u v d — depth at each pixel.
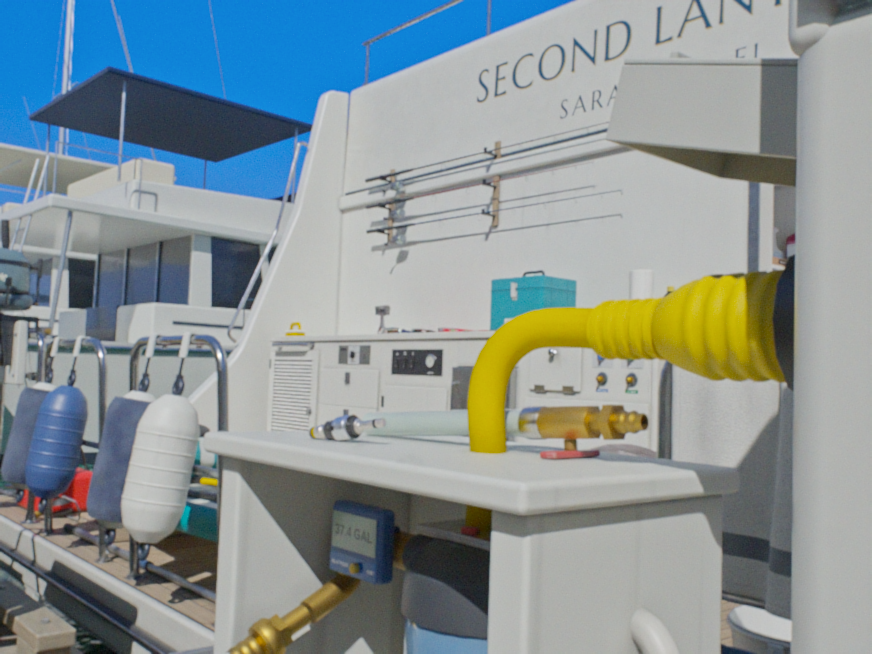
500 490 0.459
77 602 2.905
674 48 3.850
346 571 0.713
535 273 4.043
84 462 4.171
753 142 0.428
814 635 0.323
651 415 3.147
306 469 0.607
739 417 1.163
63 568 3.037
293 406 5.031
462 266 4.818
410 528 0.826
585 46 4.260
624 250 3.968
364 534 0.697
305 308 5.576
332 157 5.742
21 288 3.791
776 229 4.089
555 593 0.476
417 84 5.287
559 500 0.465
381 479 0.539
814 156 0.337
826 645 0.318
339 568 0.721
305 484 0.755
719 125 0.444
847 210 0.324
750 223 3.481
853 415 0.317
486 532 0.623
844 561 0.316
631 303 0.542
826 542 0.321
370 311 5.459
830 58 0.333
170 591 2.583
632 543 0.523
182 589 2.610
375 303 5.424
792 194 4.184
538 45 4.514
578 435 0.595
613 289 4.000
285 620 0.707
